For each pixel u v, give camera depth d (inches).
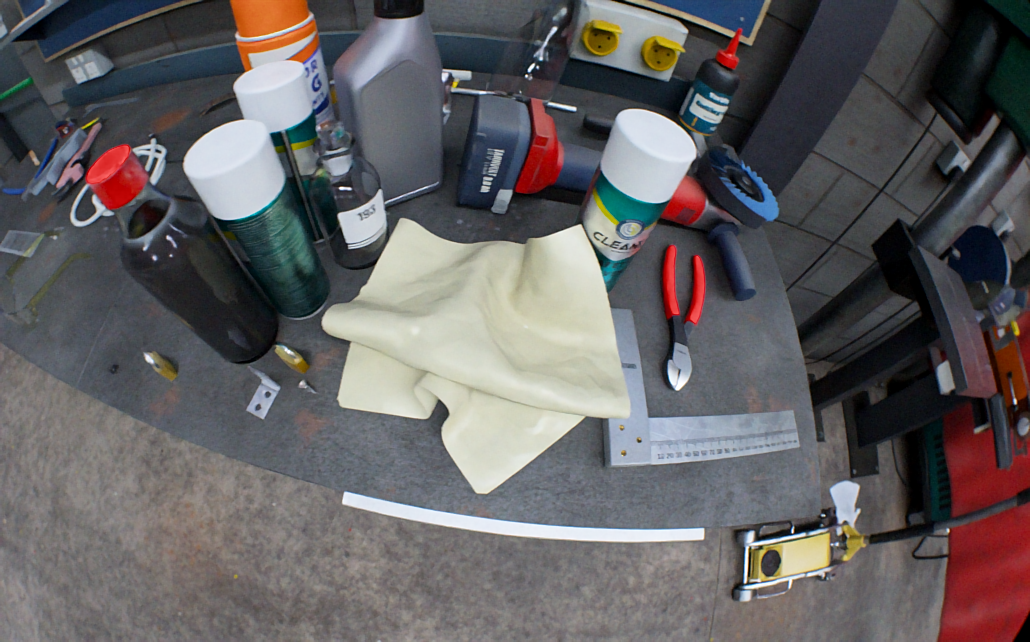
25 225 17.68
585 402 10.43
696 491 10.58
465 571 36.85
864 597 25.15
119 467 40.25
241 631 31.37
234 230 9.23
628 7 17.09
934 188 15.71
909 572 23.36
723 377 12.68
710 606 31.86
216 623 31.43
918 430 33.07
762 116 17.80
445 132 19.80
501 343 11.61
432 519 13.30
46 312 13.94
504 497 10.86
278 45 11.00
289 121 10.67
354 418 12.11
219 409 12.07
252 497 40.30
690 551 36.19
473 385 10.78
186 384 12.48
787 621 27.84
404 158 14.73
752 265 15.57
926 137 12.97
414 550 38.08
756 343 13.40
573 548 37.81
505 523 13.20
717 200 13.91
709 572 34.35
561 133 20.06
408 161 14.96
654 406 12.23
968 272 12.49
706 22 16.23
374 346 11.85
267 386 12.48
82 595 29.09
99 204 17.21
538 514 10.56
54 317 13.79
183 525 37.49
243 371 12.83
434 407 12.34
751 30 15.25
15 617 22.16
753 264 15.61
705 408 12.09
